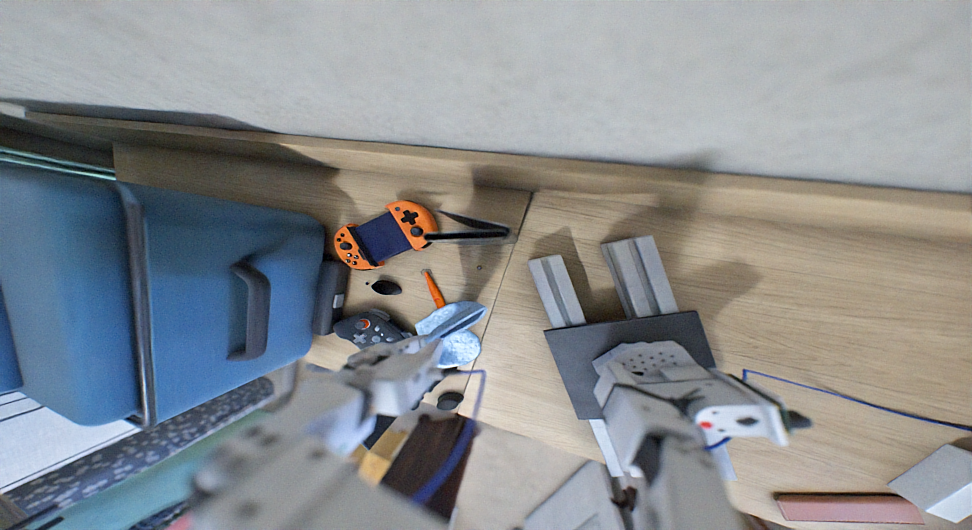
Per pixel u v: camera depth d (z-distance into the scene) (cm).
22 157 42.6
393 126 19.1
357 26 9.9
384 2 8.6
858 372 23.0
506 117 14.8
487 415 34.5
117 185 17.6
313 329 35.3
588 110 12.7
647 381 20.6
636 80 10.2
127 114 29.0
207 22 11.2
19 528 57.6
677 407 15.5
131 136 36.4
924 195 14.5
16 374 20.6
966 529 23.1
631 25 7.9
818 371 23.8
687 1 7.0
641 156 16.8
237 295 25.0
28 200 15.5
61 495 64.4
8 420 45.7
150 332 19.9
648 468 12.8
